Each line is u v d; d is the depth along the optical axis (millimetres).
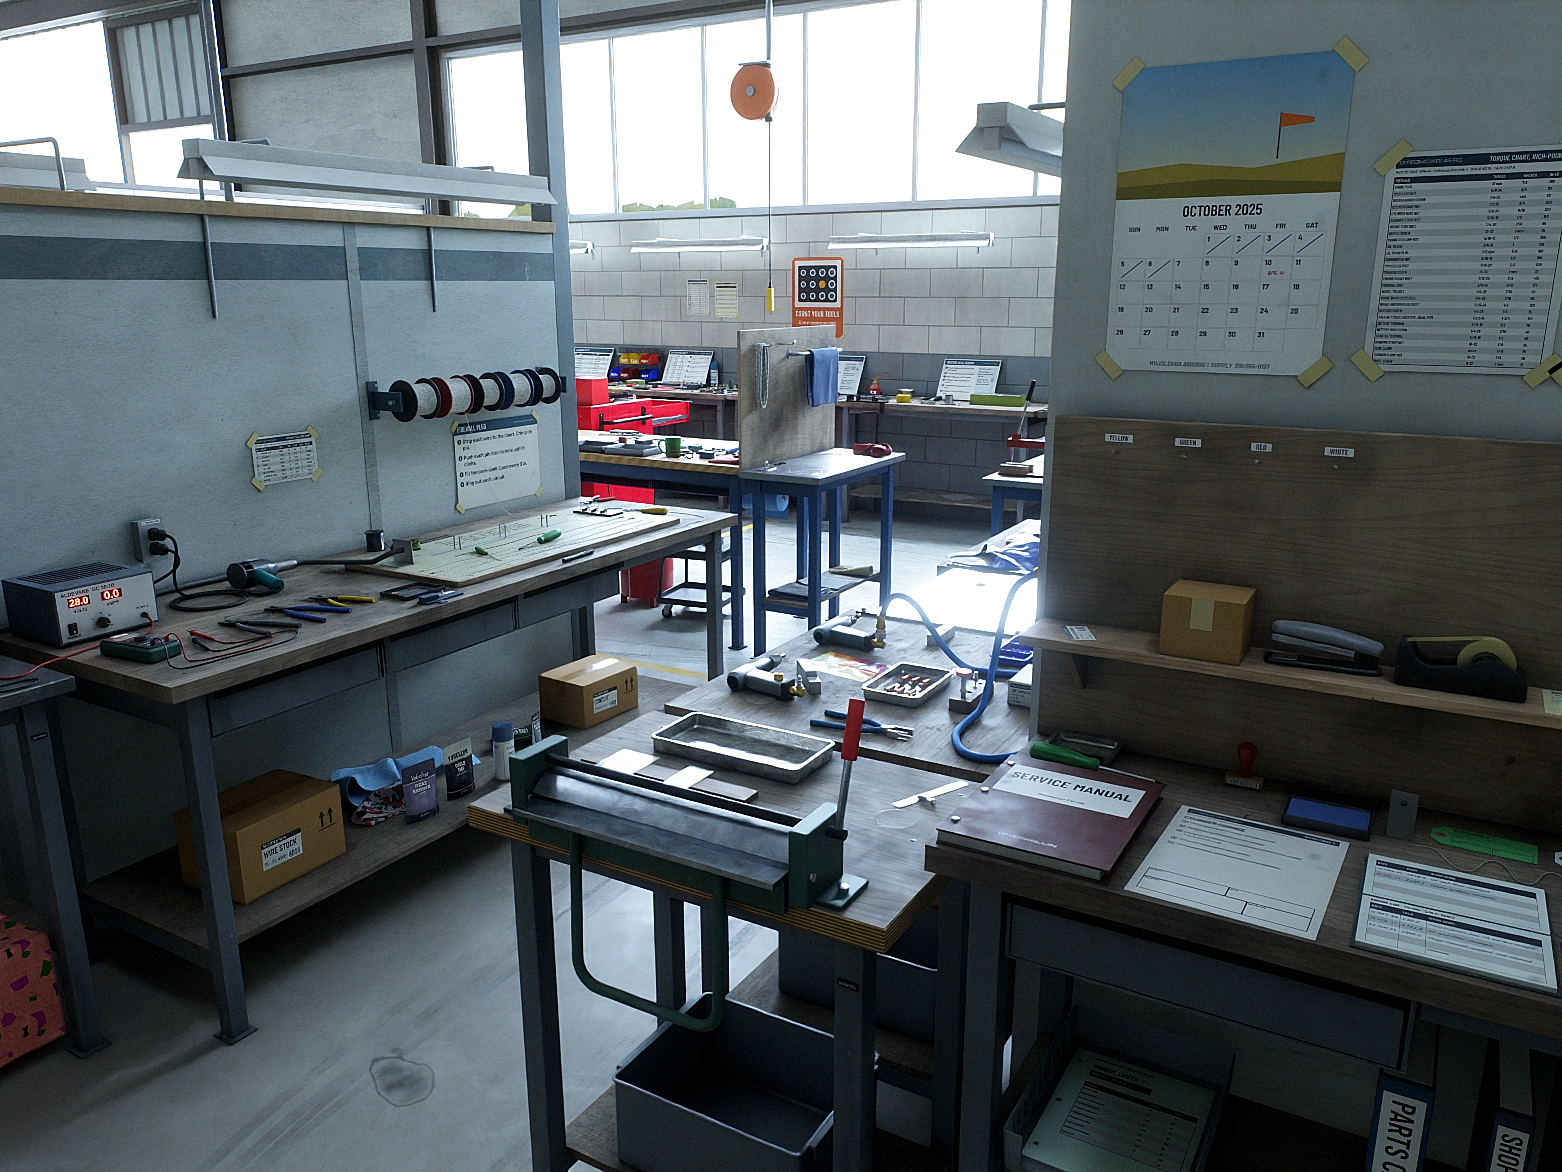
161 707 2575
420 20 10363
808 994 2496
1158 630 1768
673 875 1666
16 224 2746
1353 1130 1829
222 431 3267
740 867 1585
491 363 4124
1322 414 1626
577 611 4710
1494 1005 1218
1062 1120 1732
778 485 5235
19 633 2770
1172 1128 1715
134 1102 2520
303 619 2928
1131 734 1826
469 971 2999
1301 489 1622
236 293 3251
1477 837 1547
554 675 4105
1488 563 1526
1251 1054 1887
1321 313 1598
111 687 2664
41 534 2884
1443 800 1617
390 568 3377
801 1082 2173
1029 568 3406
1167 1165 1643
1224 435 1658
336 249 3512
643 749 2105
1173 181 1656
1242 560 1683
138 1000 2880
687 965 3024
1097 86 1681
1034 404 8155
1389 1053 1332
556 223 4318
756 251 9160
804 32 8703
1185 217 1659
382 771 3633
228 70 11765
